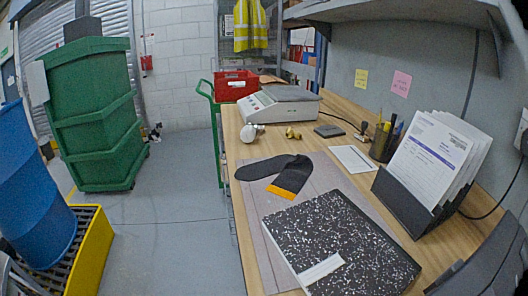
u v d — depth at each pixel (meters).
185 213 1.474
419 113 0.316
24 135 0.516
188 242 1.235
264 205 0.382
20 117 0.484
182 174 1.930
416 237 0.269
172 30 2.130
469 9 0.139
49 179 0.715
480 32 0.184
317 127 0.698
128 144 1.767
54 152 2.263
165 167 2.031
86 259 0.774
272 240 0.306
